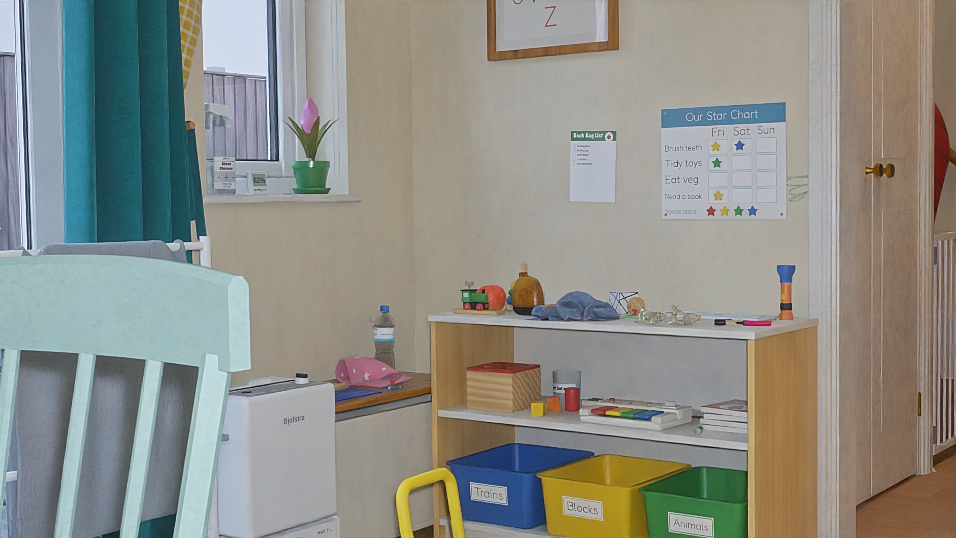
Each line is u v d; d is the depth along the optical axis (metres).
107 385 2.625
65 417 2.538
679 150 3.531
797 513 3.221
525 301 3.482
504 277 3.902
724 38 3.440
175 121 3.143
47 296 1.107
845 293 3.328
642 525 3.308
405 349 4.080
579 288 3.748
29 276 1.115
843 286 3.315
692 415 3.411
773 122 3.367
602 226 3.692
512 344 3.845
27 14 3.094
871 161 3.897
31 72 3.103
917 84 4.224
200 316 0.984
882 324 3.997
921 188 4.268
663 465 3.535
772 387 3.083
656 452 3.589
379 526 3.443
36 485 2.493
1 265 1.128
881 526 3.660
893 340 4.081
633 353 3.615
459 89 3.964
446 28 3.981
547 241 3.804
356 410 3.833
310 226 3.724
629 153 3.628
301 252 3.697
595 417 3.301
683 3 3.505
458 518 2.458
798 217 3.346
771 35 3.363
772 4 3.356
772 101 3.371
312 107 3.746
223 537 2.960
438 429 3.568
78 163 2.896
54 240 3.165
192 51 3.296
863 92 3.823
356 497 3.367
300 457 3.033
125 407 2.647
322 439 3.091
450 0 3.966
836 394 3.309
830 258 3.285
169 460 2.744
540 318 3.382
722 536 3.086
